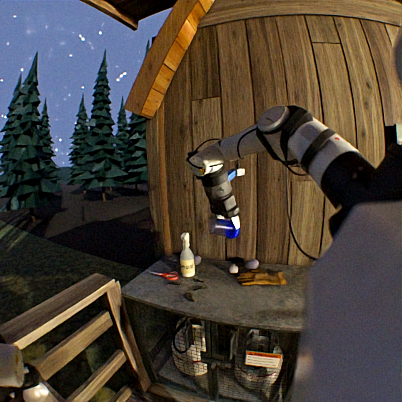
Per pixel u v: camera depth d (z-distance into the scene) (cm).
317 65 84.1
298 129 33.1
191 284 93.6
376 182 17.7
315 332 6.5
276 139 38.7
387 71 68.7
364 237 8.5
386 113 74.7
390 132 75.8
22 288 184.7
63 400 28.2
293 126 33.6
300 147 31.9
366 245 7.8
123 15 98.5
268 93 96.7
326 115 87.9
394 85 68.9
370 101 77.3
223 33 97.9
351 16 66.8
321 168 26.5
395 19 53.9
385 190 16.3
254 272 99.3
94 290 67.9
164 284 93.6
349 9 65.7
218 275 101.7
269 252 109.8
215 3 94.6
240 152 50.1
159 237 131.9
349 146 24.7
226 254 119.2
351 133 84.6
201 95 109.5
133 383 84.3
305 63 86.4
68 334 132.0
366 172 20.0
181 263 100.7
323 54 81.3
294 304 71.1
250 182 107.9
